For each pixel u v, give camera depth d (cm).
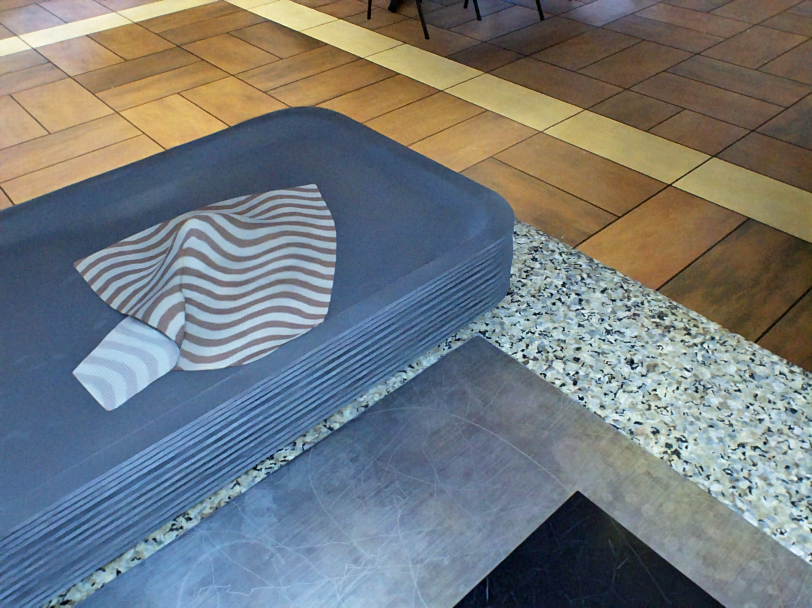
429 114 292.4
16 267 52.1
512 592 36.6
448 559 38.4
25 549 34.0
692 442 45.2
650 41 351.4
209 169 63.1
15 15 426.3
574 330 54.1
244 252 52.0
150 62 353.4
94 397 41.0
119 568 39.7
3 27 408.3
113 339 43.9
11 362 43.9
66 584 37.0
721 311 187.5
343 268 50.5
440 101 302.5
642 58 333.2
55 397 41.4
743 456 44.2
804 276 198.0
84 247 53.8
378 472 43.1
